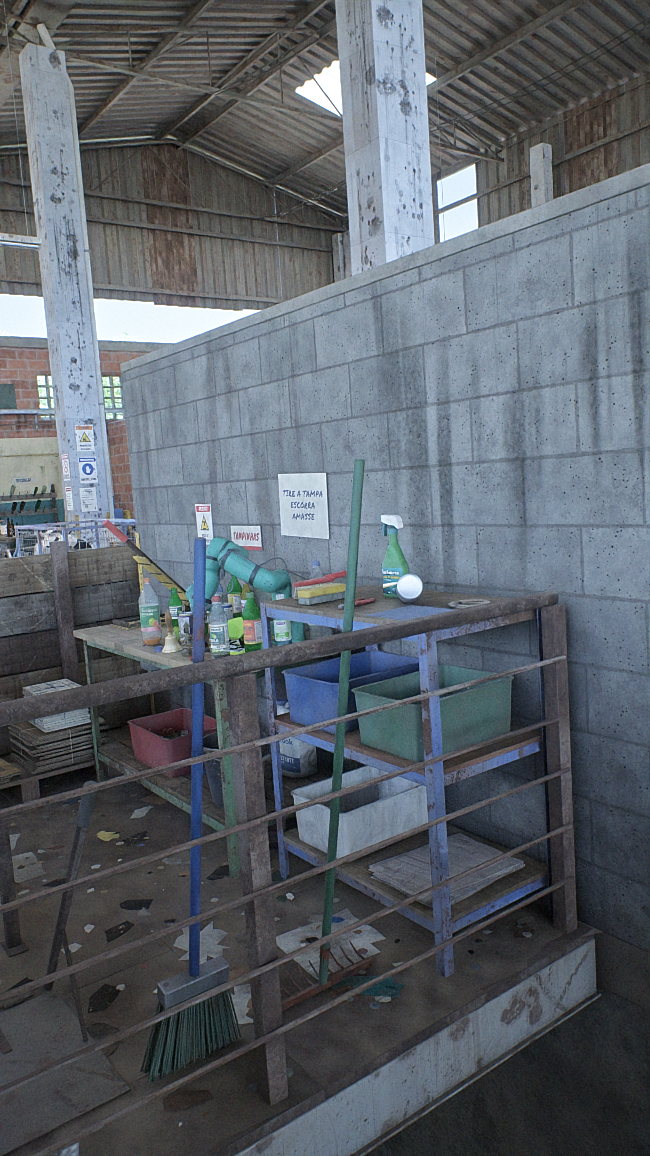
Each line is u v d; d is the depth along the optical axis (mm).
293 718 2822
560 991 2423
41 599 4681
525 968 2332
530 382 2457
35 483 14815
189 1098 1920
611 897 2445
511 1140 2928
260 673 3004
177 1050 2007
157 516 4581
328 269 18718
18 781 3856
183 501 4313
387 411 2974
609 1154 2582
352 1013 2188
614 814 2401
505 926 2553
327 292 3158
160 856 1673
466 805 2890
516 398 2505
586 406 2314
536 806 2635
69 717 4033
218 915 2736
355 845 2698
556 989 2412
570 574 2424
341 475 3230
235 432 3820
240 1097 1916
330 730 2664
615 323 2212
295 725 2785
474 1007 2212
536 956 2386
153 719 3830
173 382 4245
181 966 2458
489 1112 3002
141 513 4743
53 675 4741
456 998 2221
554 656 2399
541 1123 2800
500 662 2684
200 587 1725
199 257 16844
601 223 2210
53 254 10282
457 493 2747
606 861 2443
